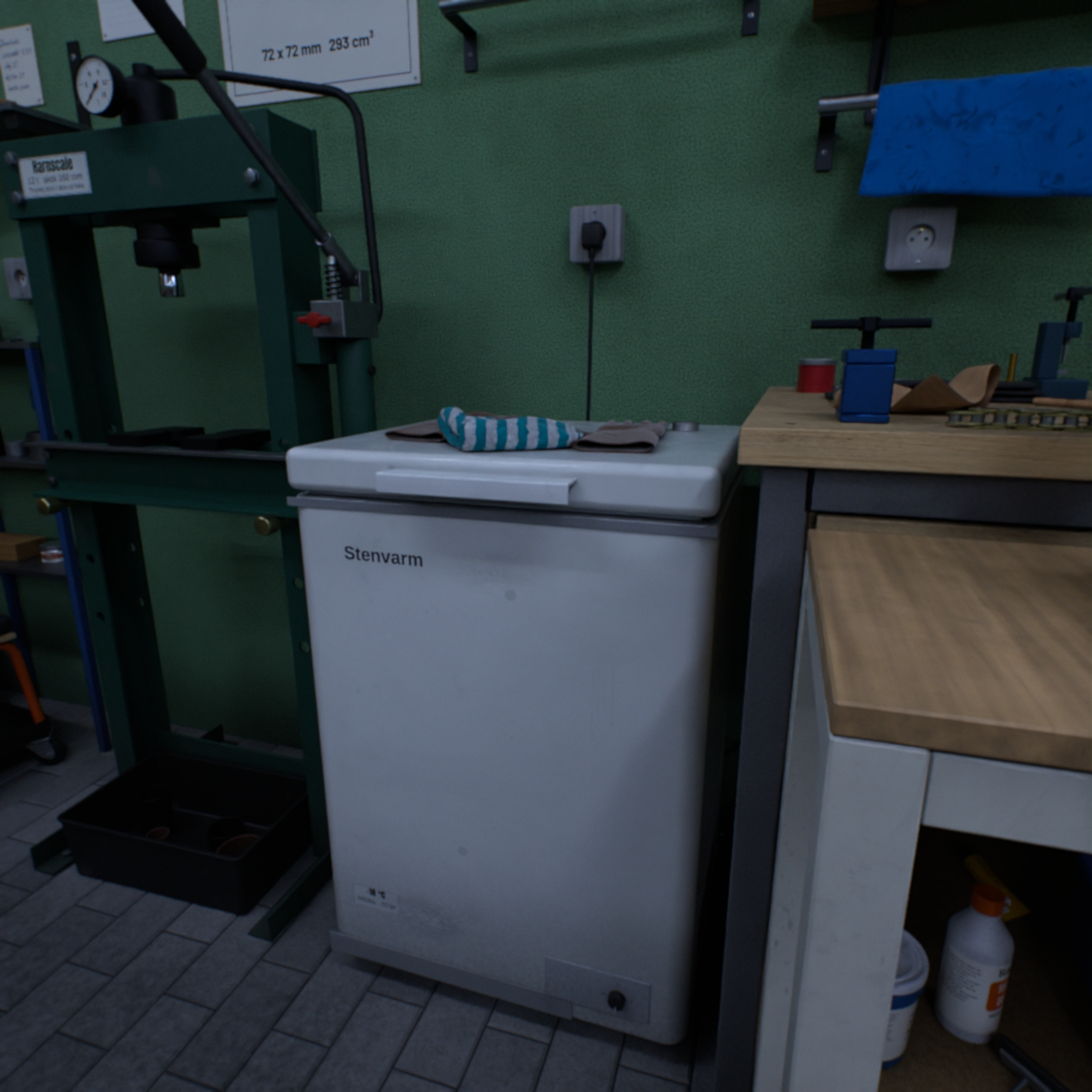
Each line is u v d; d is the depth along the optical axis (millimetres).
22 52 1545
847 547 506
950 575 443
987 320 1114
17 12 1528
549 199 1277
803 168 1142
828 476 609
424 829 1030
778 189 1160
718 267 1218
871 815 294
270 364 1163
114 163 1150
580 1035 1051
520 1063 1010
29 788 1648
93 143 1153
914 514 595
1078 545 563
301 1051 1029
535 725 926
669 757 876
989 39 1028
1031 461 541
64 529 1639
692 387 1281
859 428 588
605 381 1327
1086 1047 860
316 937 1229
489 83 1260
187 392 1638
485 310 1366
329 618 988
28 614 2006
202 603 1787
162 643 1867
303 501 951
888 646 338
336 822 1082
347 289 1175
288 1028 1065
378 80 1317
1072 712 277
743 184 1174
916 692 293
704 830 985
